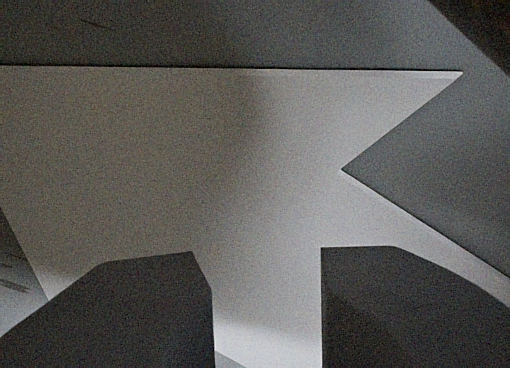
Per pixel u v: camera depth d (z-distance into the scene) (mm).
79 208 260
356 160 234
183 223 257
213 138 235
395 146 229
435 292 173
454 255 248
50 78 231
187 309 169
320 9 207
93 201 258
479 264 248
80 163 249
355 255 193
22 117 241
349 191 239
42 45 227
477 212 238
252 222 252
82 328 165
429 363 149
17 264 284
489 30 127
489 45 130
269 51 217
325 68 217
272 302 273
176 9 213
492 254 247
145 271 190
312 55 215
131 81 228
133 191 252
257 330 282
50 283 285
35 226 269
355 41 211
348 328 171
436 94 215
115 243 267
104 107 234
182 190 249
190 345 168
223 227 256
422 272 183
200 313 172
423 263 188
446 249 247
